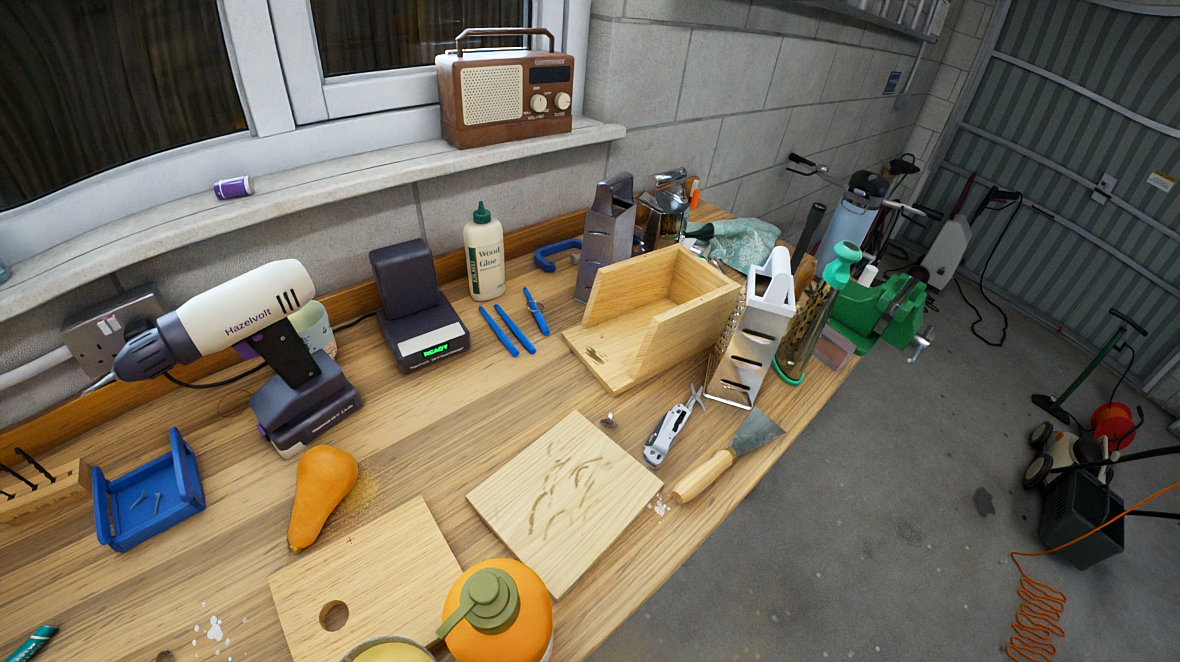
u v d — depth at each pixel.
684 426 0.605
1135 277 1.981
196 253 0.503
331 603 0.378
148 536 0.383
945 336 2.312
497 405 0.604
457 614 0.215
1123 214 1.949
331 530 0.443
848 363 0.738
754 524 1.389
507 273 0.856
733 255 0.952
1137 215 1.860
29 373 0.368
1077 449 1.421
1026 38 2.058
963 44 2.323
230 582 0.377
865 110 1.910
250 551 0.407
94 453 0.443
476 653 0.245
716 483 0.538
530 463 0.523
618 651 1.071
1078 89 1.915
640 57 0.841
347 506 0.466
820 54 1.326
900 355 2.142
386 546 0.425
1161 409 1.919
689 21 0.871
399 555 0.420
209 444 0.497
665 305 0.796
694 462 0.560
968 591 1.197
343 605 0.385
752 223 1.095
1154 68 1.551
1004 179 2.505
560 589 0.413
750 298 0.530
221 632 0.336
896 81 2.008
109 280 0.433
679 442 0.583
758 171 1.478
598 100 0.861
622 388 0.636
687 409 0.612
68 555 0.331
